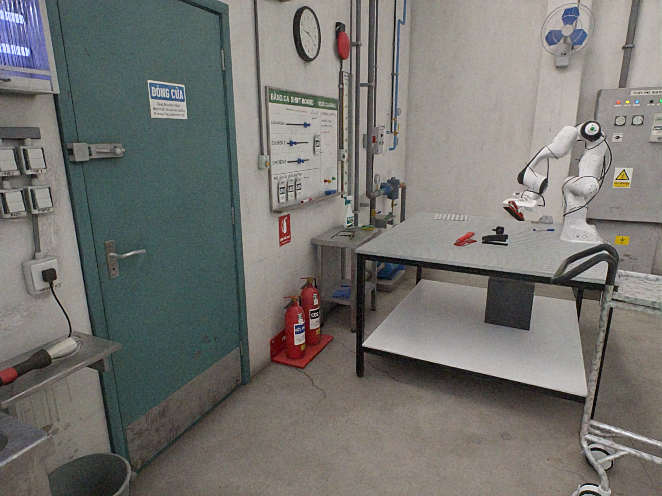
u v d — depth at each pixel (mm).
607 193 4352
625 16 4172
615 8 4190
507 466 1958
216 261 2255
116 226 1681
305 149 2985
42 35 1270
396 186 4607
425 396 2486
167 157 1879
